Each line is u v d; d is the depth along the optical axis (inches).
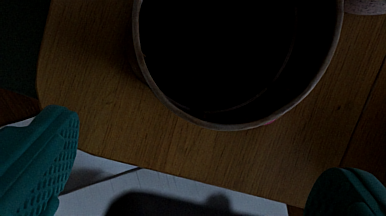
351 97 18.28
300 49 11.96
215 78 16.03
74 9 15.47
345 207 3.93
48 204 4.21
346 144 18.79
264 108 11.60
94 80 16.21
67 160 4.79
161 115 17.01
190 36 16.14
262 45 13.74
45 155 3.55
